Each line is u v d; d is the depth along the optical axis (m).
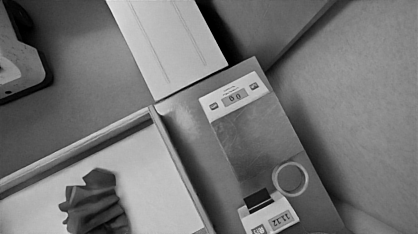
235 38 0.897
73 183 0.581
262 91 0.561
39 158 1.396
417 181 0.422
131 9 1.026
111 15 1.467
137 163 0.584
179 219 0.572
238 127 0.534
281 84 0.806
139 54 1.008
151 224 0.571
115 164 0.584
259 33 0.655
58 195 0.579
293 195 0.563
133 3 1.028
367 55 0.390
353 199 0.697
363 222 0.635
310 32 0.508
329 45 0.469
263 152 0.529
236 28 0.827
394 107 0.389
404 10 0.302
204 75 0.997
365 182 0.587
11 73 1.154
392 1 0.310
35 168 0.497
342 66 0.462
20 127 1.413
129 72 1.434
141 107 1.415
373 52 0.376
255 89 0.567
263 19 0.588
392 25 0.326
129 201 0.576
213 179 0.592
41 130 1.410
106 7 1.471
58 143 1.402
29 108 1.422
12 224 0.575
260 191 0.545
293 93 0.746
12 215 0.577
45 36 1.459
